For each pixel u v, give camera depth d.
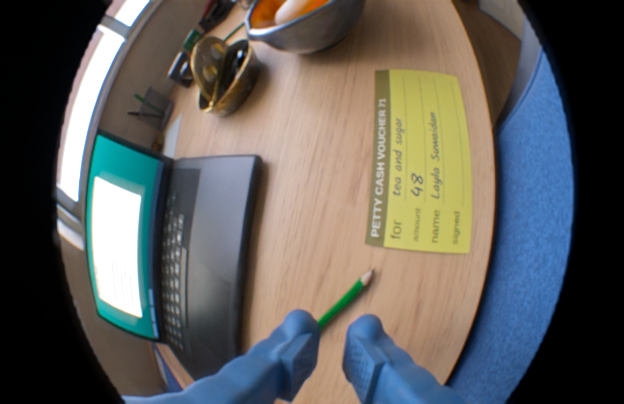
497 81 0.628
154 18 0.273
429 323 0.116
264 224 0.192
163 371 0.270
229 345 0.167
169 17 0.336
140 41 0.267
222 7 0.388
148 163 0.244
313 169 0.181
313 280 0.162
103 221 0.157
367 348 0.072
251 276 0.188
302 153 0.189
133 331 0.171
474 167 0.121
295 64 0.218
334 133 0.179
